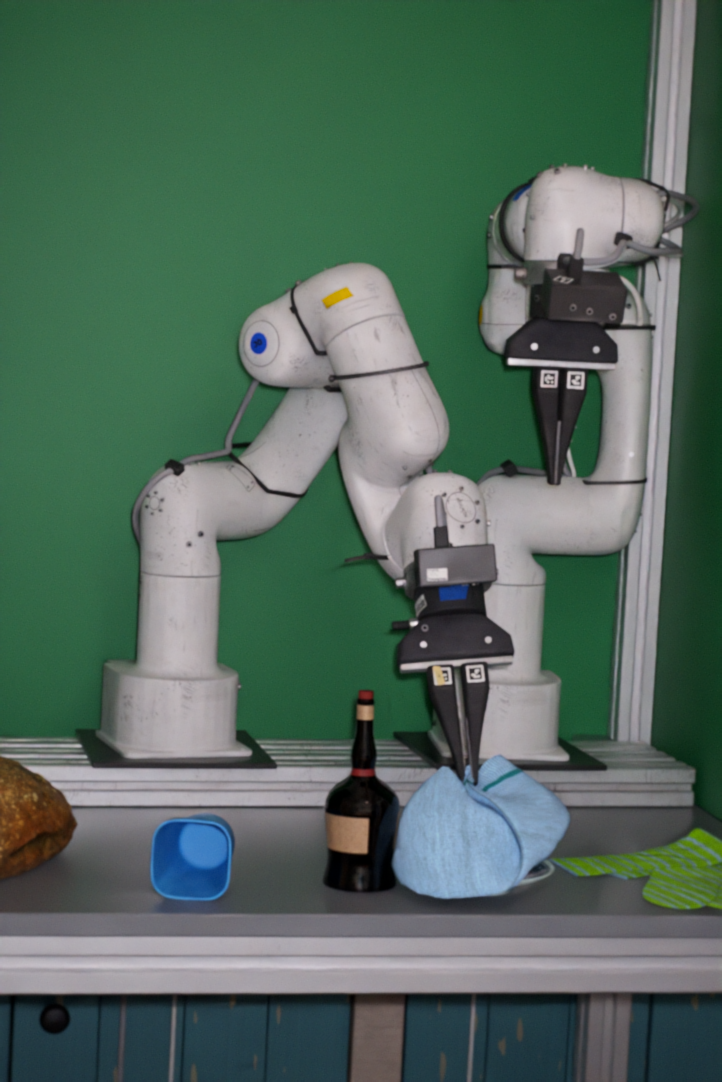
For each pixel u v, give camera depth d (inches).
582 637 90.78
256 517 82.00
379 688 89.46
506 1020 95.78
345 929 64.57
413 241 87.97
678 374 88.25
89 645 87.19
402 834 67.44
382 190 87.55
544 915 65.67
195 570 79.47
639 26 88.77
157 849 65.94
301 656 88.76
